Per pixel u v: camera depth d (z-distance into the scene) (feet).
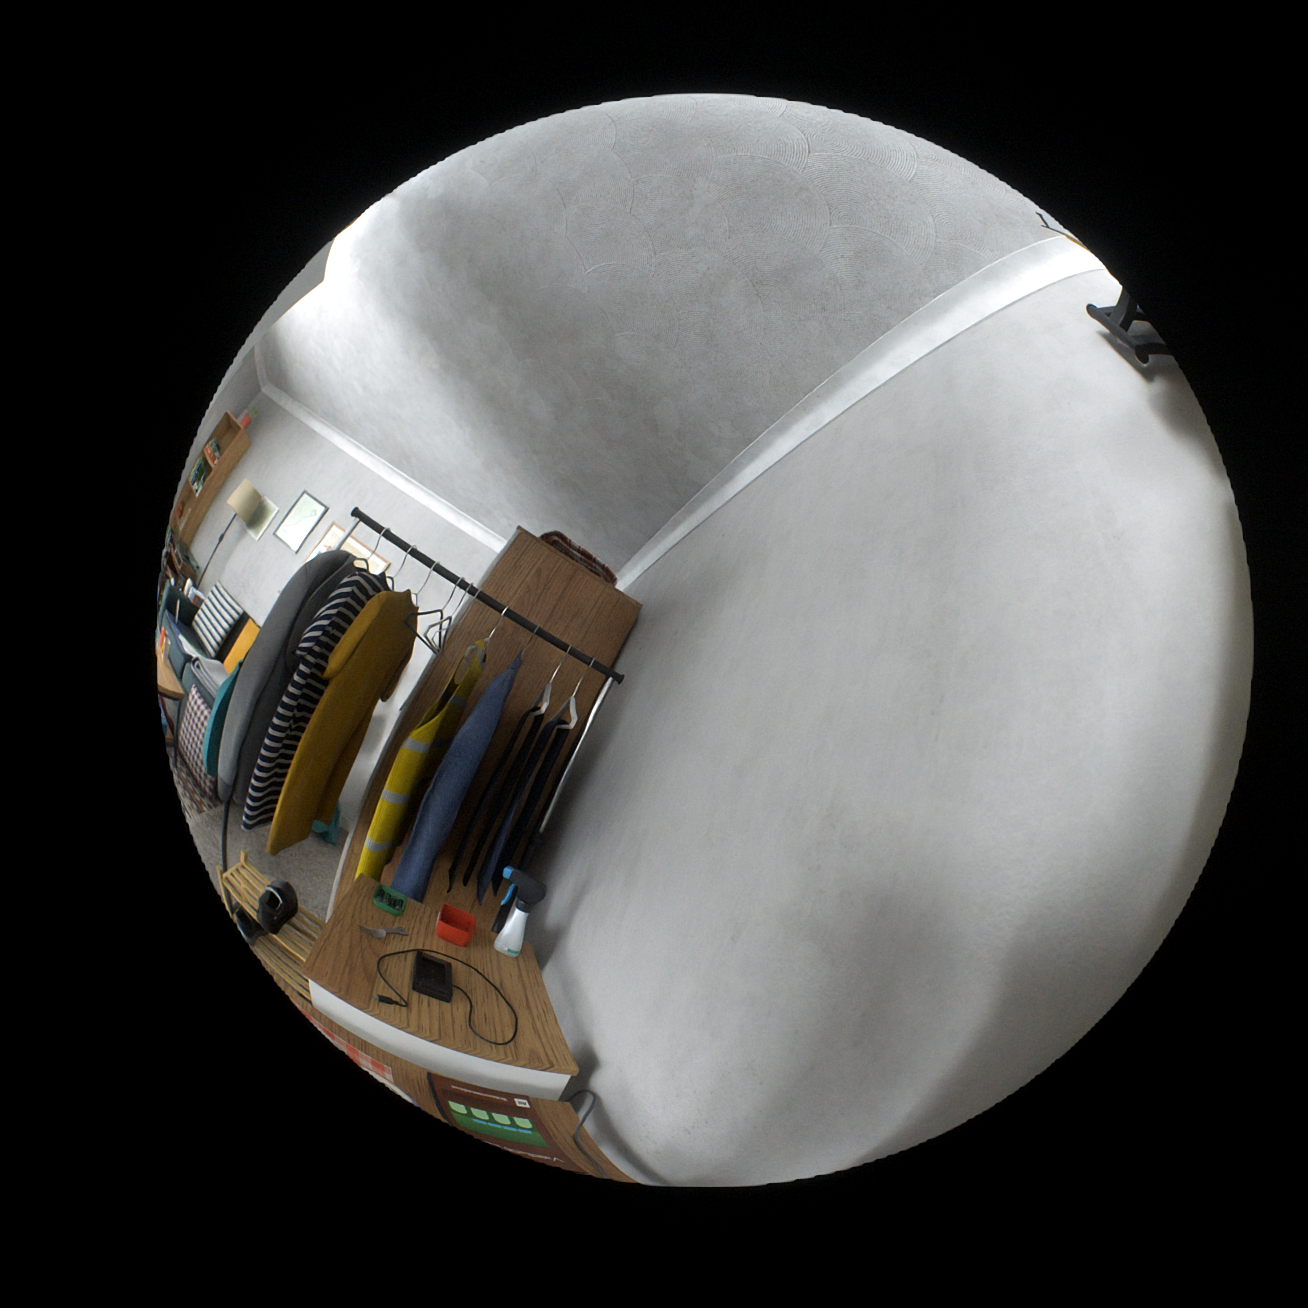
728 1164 0.374
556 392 4.128
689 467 4.629
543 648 4.237
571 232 2.190
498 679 2.502
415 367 4.117
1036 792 0.664
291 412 5.424
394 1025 0.650
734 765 1.725
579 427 4.579
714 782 1.775
